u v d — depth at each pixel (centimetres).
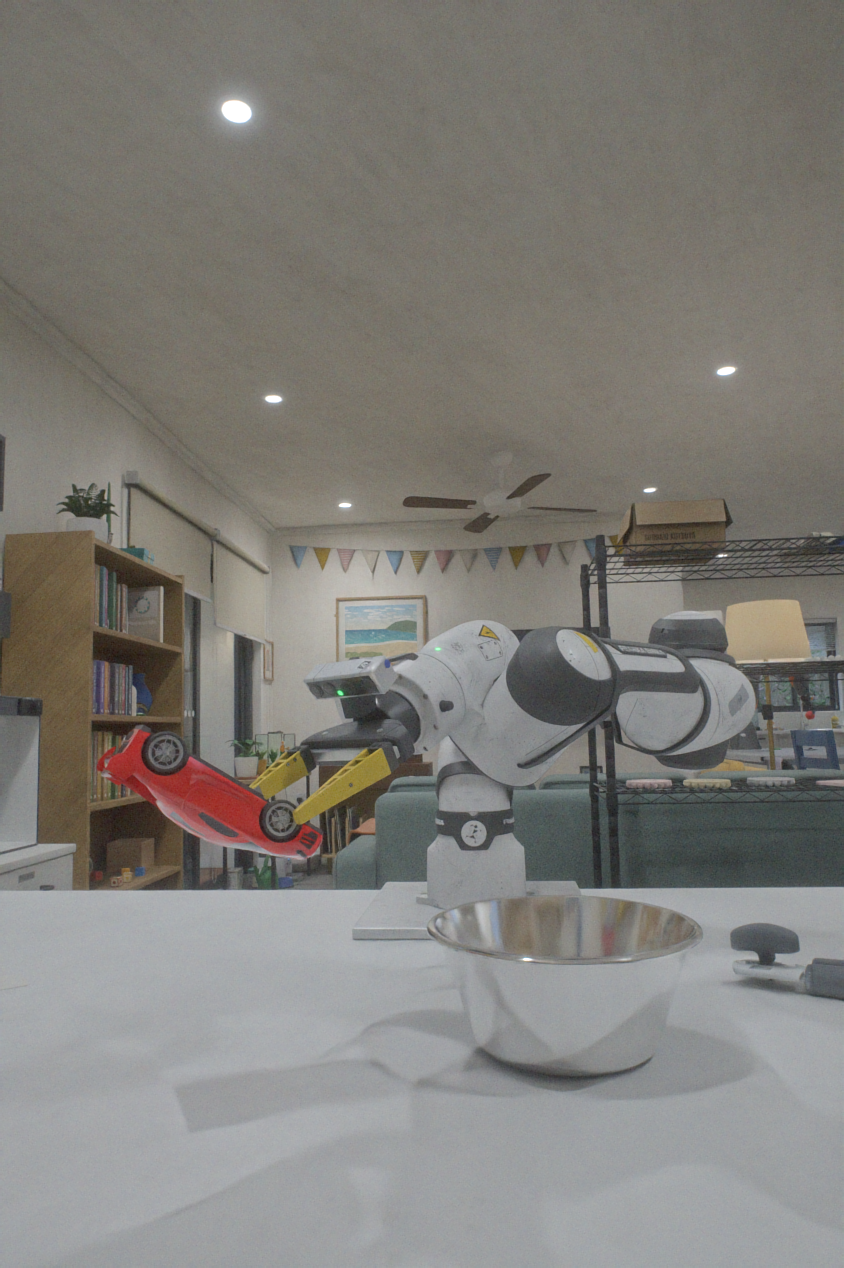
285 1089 62.4
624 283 292.2
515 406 402.1
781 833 249.2
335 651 618.9
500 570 612.6
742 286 295.7
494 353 344.8
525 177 234.6
